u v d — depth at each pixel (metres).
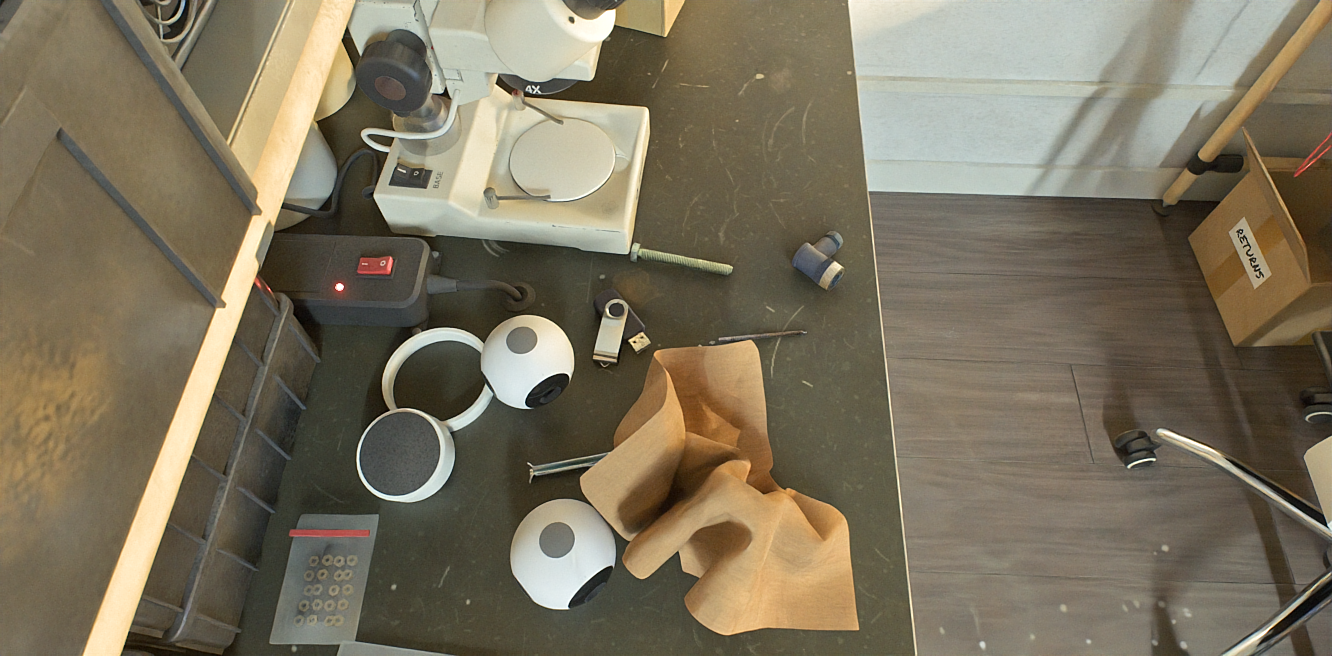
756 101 0.658
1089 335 1.406
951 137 1.450
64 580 0.170
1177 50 1.262
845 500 0.488
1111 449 1.299
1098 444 1.304
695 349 0.496
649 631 0.450
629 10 0.686
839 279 0.557
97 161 0.170
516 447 0.506
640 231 0.592
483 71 0.461
